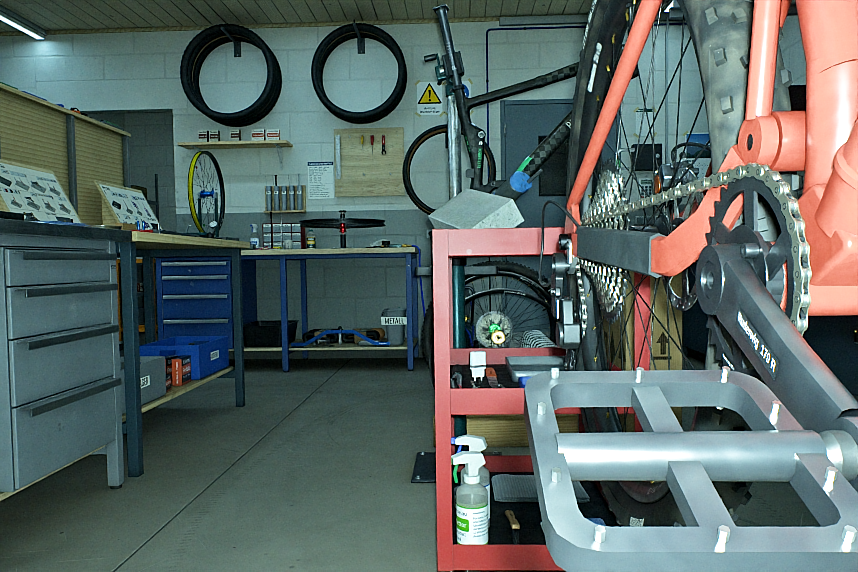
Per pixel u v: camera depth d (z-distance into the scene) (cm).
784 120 38.8
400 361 507.5
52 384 189.4
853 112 35.3
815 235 35.7
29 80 528.6
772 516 193.1
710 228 44.8
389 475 235.7
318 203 523.9
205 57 518.6
